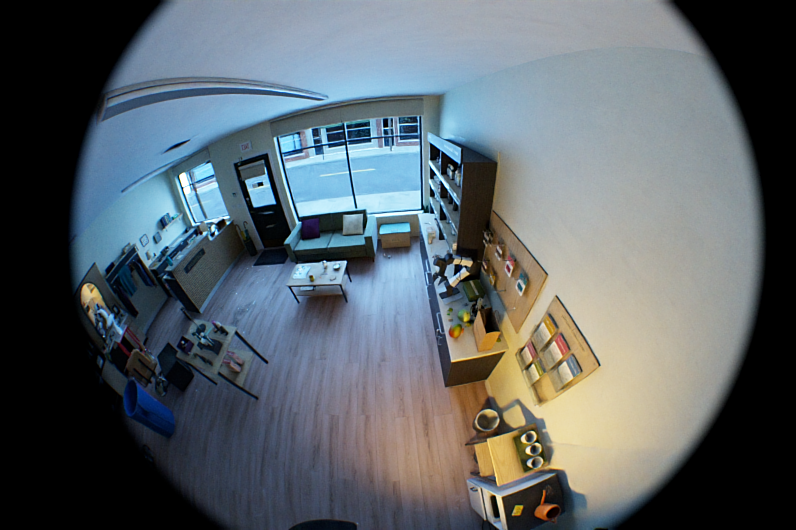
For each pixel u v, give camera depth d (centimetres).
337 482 93.3
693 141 14.7
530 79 81.6
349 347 229.8
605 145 50.3
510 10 32.1
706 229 15.5
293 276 276.1
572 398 64.2
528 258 113.1
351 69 103.5
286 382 179.3
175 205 294.8
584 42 35.0
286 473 87.0
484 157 155.7
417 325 258.5
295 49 52.0
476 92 154.7
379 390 185.1
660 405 17.8
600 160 54.6
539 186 97.9
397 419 158.0
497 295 163.8
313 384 183.5
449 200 220.5
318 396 172.1
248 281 322.4
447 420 155.5
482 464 89.2
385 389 186.3
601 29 22.1
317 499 71.0
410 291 310.3
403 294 305.5
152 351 126.2
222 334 144.4
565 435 58.8
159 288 224.4
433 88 216.4
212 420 101.9
